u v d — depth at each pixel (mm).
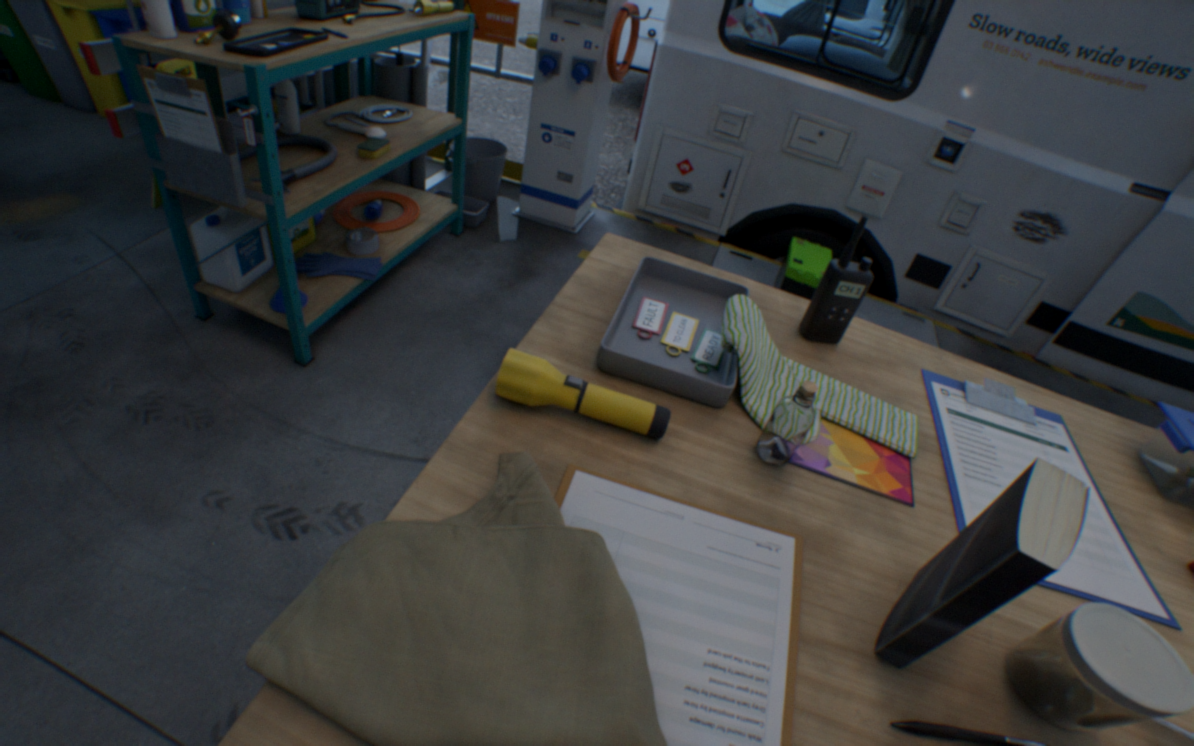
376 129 1761
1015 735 386
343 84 2024
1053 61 1859
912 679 412
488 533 456
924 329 2384
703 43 2267
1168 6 1696
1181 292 2004
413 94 2136
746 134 2405
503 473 493
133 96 1258
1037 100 1938
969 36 1915
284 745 320
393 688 346
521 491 479
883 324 2351
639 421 558
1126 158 1926
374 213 2092
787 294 832
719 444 584
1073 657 357
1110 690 338
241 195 1307
